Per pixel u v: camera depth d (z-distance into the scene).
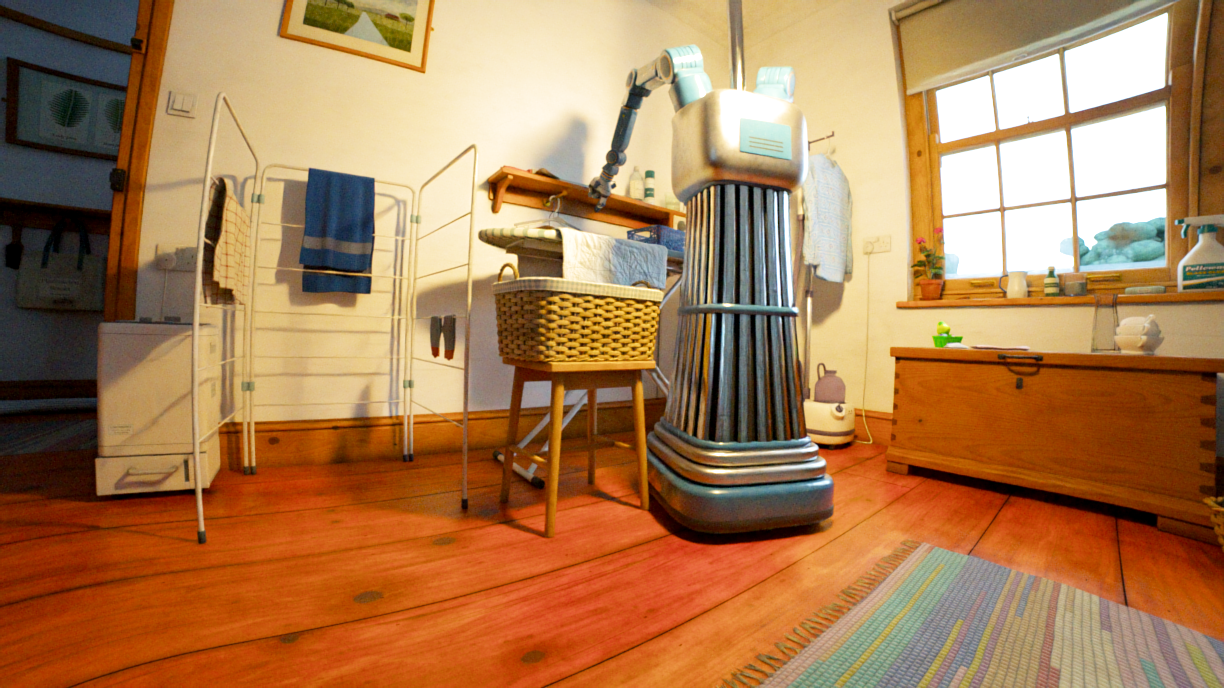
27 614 0.566
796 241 2.492
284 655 0.558
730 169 1.150
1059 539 0.924
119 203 1.124
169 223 1.217
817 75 2.357
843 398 1.991
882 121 2.059
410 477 1.431
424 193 1.712
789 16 2.472
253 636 0.586
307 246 1.392
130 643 0.526
